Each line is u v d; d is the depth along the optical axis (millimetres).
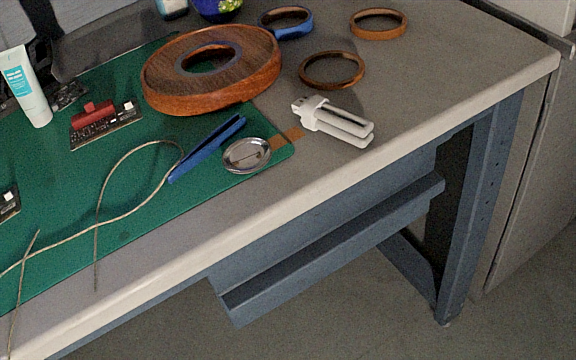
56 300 391
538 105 733
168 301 1377
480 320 1229
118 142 541
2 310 384
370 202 711
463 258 944
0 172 537
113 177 498
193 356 1244
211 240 425
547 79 688
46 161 537
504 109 659
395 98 542
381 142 491
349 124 473
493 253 1067
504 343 1171
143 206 461
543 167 858
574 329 1161
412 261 1245
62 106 621
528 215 983
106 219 454
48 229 453
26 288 401
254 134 520
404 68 586
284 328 1283
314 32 677
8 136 595
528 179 848
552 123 756
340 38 656
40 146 562
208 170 487
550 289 1261
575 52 618
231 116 548
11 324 366
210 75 572
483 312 1244
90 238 438
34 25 780
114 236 437
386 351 1203
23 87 542
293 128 522
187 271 424
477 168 755
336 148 492
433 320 1249
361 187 617
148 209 457
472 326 1220
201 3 696
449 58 594
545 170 876
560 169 936
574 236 1375
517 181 876
